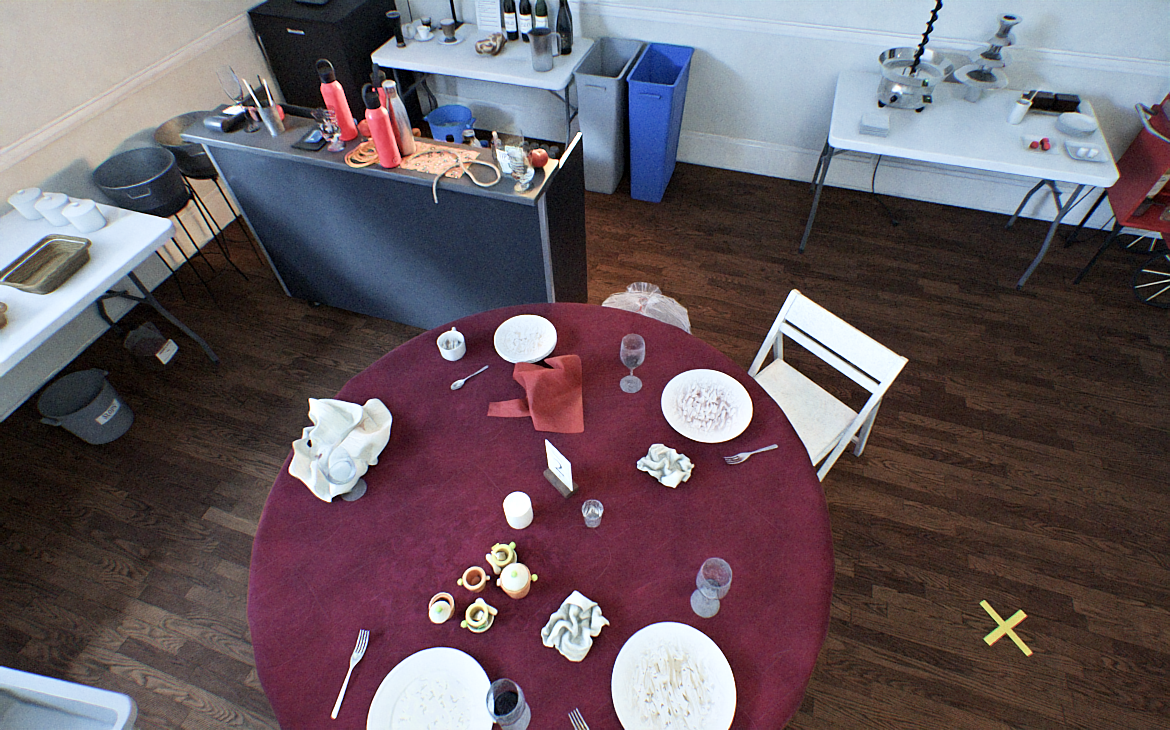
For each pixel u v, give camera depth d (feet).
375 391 6.175
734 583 4.845
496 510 5.297
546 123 13.693
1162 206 9.712
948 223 11.728
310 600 4.824
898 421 8.787
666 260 11.185
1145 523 7.710
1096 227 11.523
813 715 6.405
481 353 6.483
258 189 8.302
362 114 12.295
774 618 4.659
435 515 5.278
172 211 9.198
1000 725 6.313
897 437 8.612
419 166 7.008
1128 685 6.529
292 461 5.503
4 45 8.125
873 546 7.585
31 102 8.564
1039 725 6.306
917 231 11.588
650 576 4.895
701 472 5.500
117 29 9.409
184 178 10.136
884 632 6.926
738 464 5.546
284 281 9.835
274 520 5.256
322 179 7.742
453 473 5.544
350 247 8.608
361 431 5.739
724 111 12.215
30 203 8.136
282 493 5.422
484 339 6.613
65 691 3.952
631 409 5.969
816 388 7.383
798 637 4.552
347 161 7.088
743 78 11.615
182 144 10.104
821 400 7.265
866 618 7.029
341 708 4.324
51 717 4.221
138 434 8.901
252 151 7.427
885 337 9.848
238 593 7.359
